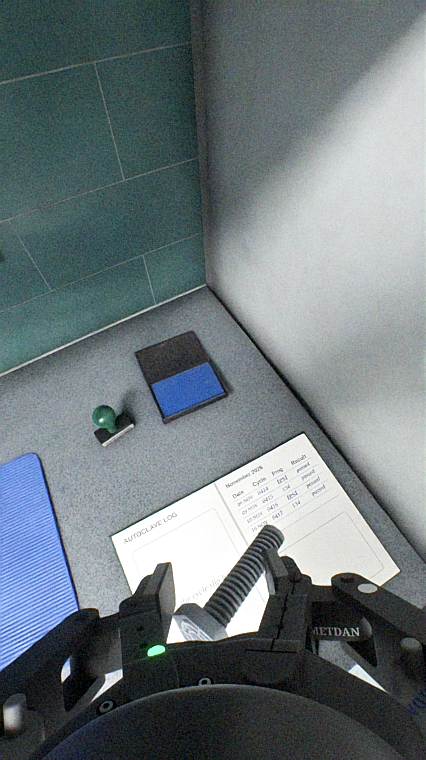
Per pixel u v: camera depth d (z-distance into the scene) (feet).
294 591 0.377
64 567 1.325
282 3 0.795
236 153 1.274
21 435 1.627
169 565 0.521
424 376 0.976
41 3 0.852
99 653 0.360
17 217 1.245
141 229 1.576
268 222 1.311
